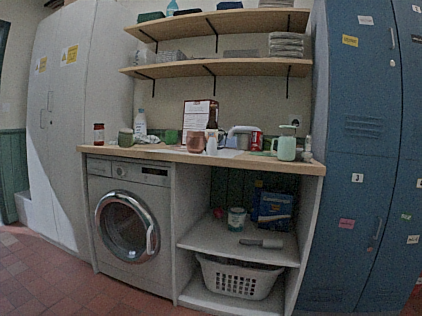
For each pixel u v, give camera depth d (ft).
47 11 5.613
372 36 2.320
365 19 2.305
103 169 3.664
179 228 3.438
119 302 3.400
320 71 3.172
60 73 3.932
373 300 2.689
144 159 3.388
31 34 5.315
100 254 4.038
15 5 4.254
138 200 3.439
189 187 3.736
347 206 2.744
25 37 5.122
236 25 4.051
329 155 2.757
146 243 3.466
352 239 2.757
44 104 4.207
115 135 4.862
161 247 3.498
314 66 3.705
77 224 4.251
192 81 4.927
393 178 2.483
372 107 2.483
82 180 3.772
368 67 2.420
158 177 3.320
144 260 3.476
